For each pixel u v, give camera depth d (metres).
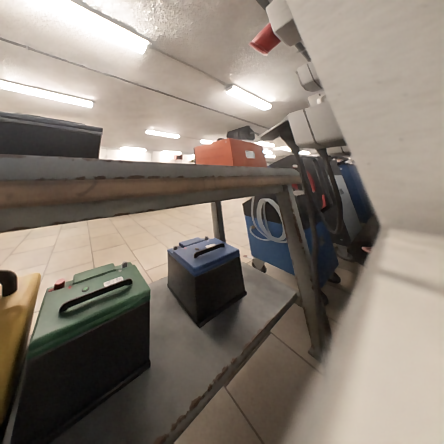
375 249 0.077
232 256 0.538
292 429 0.337
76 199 0.184
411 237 0.089
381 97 0.118
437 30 0.102
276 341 0.515
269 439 0.324
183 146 6.592
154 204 0.293
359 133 0.125
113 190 0.210
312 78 0.338
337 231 0.337
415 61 0.108
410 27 0.112
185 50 1.541
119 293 0.354
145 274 0.871
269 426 0.341
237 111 3.021
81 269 0.922
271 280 0.587
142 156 7.377
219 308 0.455
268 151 7.913
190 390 0.288
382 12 0.124
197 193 0.359
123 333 0.318
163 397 0.279
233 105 2.761
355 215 1.211
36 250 1.164
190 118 3.373
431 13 0.105
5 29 1.309
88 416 0.257
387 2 0.122
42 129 0.324
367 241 0.492
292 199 0.591
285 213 0.590
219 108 2.880
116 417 0.256
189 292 0.453
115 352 0.303
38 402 0.238
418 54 0.107
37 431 0.231
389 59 0.118
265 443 0.320
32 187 0.166
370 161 0.119
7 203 0.152
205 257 0.508
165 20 1.243
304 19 0.172
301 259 0.531
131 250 1.153
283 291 0.531
